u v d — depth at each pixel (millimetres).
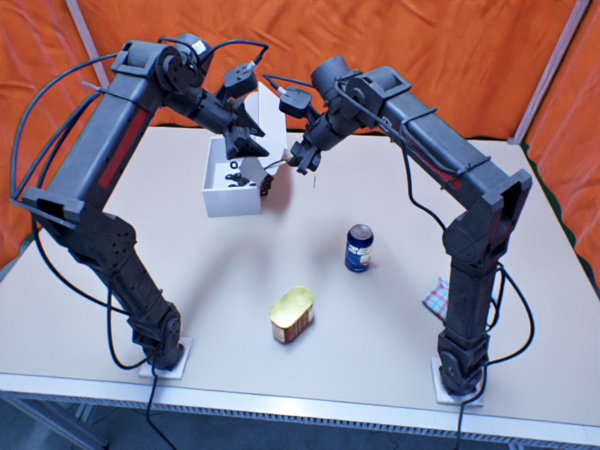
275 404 735
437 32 1109
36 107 1018
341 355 798
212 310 874
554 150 1116
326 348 808
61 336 834
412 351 802
